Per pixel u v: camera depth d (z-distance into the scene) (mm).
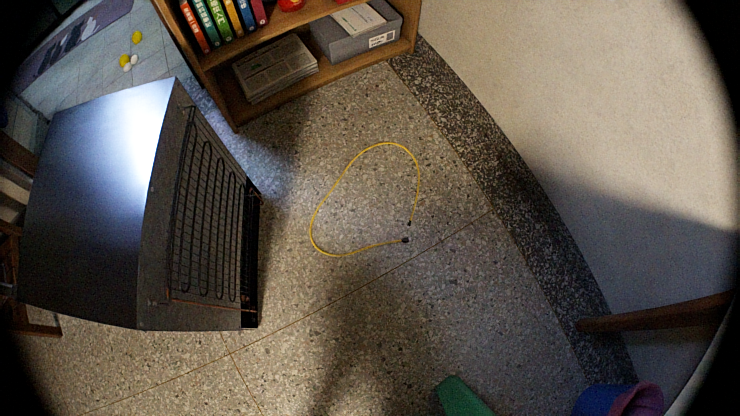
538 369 896
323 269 1010
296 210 1068
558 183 895
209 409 861
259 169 1114
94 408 816
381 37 1160
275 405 876
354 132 1154
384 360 924
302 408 875
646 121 503
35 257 400
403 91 1210
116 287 391
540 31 664
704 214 421
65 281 389
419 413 869
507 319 953
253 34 856
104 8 1551
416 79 1229
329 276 1003
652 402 612
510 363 908
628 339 787
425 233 1042
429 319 960
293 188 1092
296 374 909
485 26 838
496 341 933
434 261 1015
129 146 464
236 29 823
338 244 1034
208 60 830
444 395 793
